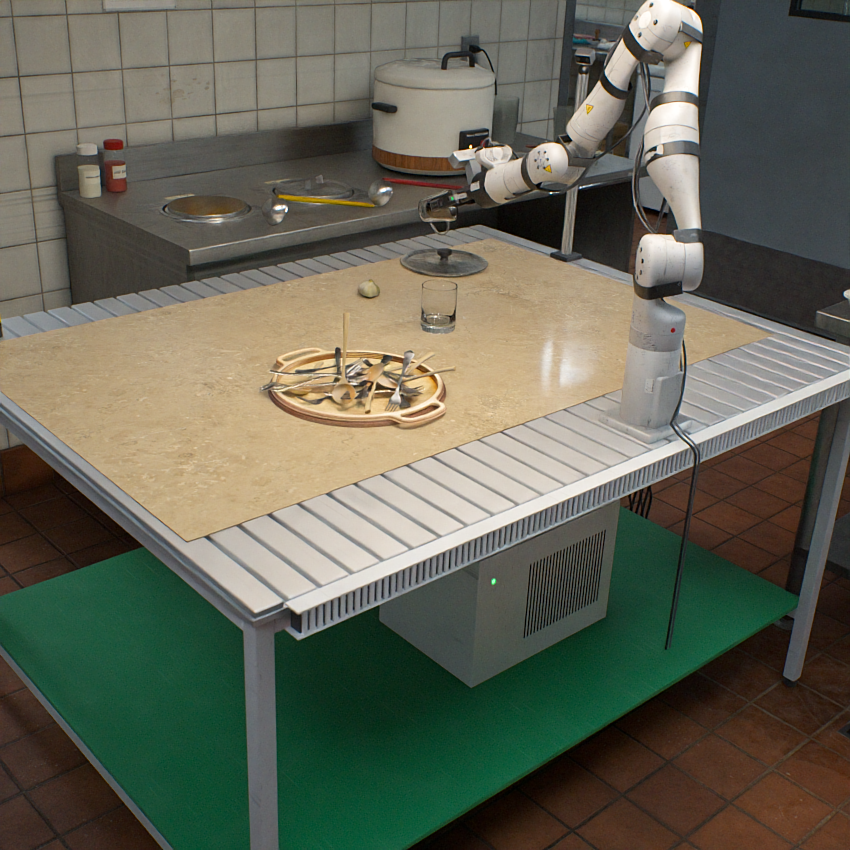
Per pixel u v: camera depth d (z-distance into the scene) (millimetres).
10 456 3421
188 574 1618
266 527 1672
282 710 2269
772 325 2561
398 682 2363
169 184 3353
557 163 2131
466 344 2372
